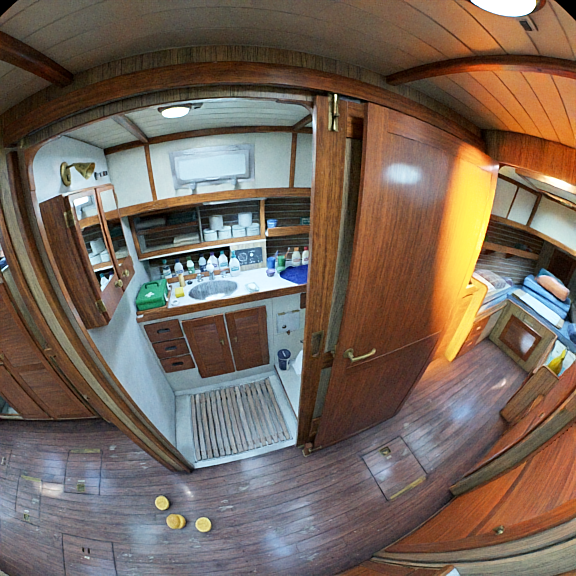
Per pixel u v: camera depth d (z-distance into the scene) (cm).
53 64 11.1
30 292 38.7
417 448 128.5
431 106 48.5
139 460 117.8
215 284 166.9
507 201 132.5
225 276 169.9
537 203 122.0
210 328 147.3
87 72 20.1
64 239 49.2
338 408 104.3
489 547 19.0
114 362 85.7
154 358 144.5
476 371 181.3
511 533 16.5
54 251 49.1
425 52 23.7
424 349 105.3
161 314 128.9
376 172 46.1
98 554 49.2
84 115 26.2
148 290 136.3
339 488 111.9
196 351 153.0
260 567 68.8
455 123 49.5
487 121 47.4
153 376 133.3
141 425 78.3
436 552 35.8
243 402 181.0
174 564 62.1
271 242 189.4
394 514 91.5
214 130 98.3
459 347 184.4
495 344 210.8
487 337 219.0
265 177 124.4
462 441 124.6
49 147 39.4
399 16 14.8
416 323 87.4
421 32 17.3
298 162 120.8
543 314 147.7
